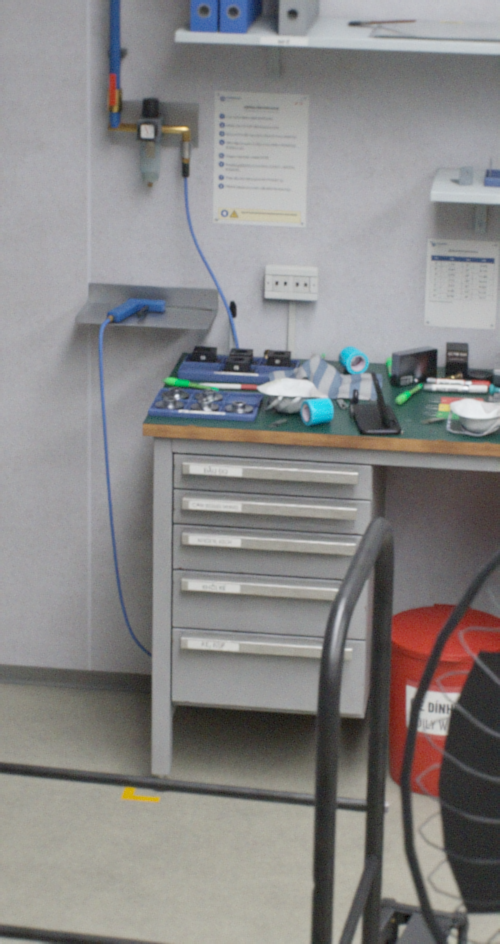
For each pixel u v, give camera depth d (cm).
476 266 563.9
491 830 238.1
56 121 566.3
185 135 556.8
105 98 563.2
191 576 537.8
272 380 553.4
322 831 319.8
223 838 535.5
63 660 607.6
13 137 568.8
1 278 579.6
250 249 569.7
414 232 563.5
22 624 606.1
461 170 539.7
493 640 549.3
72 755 572.9
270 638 540.9
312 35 526.3
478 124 554.0
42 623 605.3
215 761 571.2
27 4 558.9
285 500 530.3
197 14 525.9
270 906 507.7
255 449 528.2
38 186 571.6
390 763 563.8
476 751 234.2
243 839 535.2
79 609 602.9
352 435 522.3
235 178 564.9
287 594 534.0
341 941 348.9
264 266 570.5
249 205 566.4
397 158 558.7
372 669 364.4
